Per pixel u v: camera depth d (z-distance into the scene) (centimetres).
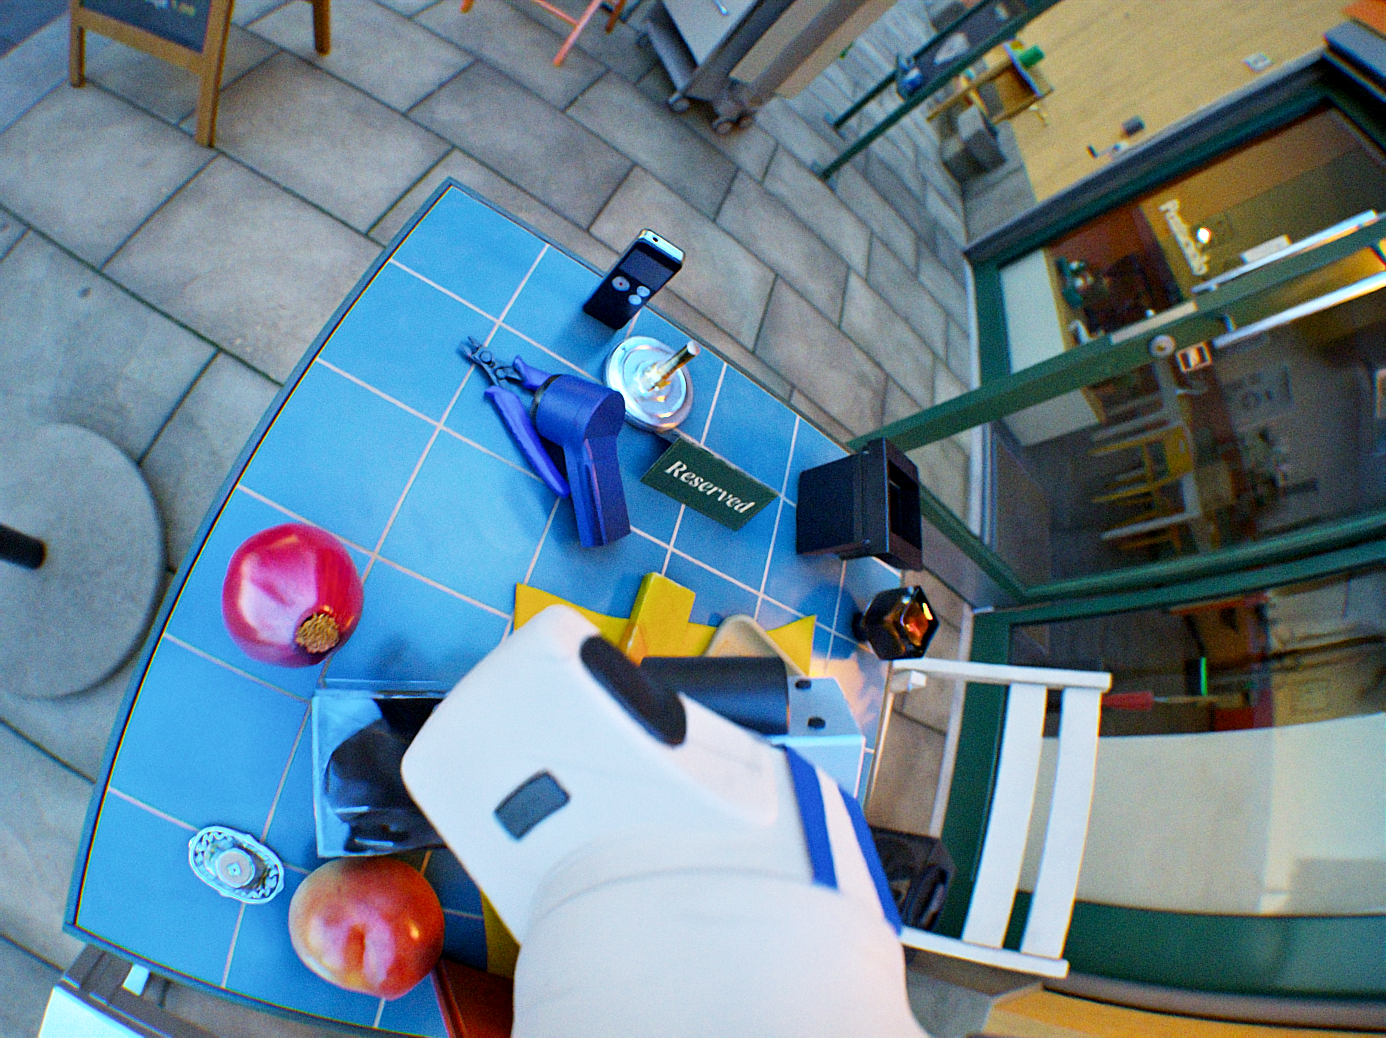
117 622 63.3
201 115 80.2
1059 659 241.5
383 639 30.5
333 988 22.8
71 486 61.6
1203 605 387.8
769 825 10.2
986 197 303.7
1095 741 64.0
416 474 33.9
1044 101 290.0
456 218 39.3
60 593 57.4
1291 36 111.5
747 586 46.1
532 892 11.1
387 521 32.2
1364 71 71.8
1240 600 355.6
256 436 28.7
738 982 6.8
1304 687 469.6
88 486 63.6
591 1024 6.4
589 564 39.0
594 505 35.8
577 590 38.1
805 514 50.2
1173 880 95.2
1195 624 506.6
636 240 35.9
